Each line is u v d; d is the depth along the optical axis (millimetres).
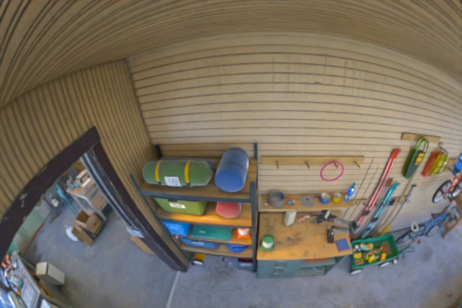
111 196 1053
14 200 289
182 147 1506
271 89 1118
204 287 1843
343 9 267
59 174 592
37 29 75
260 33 884
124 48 623
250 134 1343
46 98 479
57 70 384
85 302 1270
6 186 255
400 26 223
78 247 2154
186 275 1995
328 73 980
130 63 1077
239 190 1156
